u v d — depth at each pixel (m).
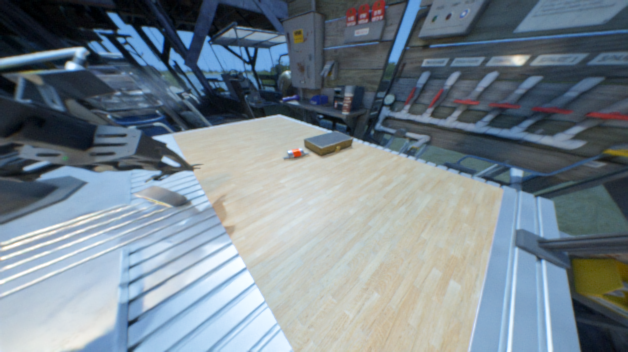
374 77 0.888
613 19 0.379
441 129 0.807
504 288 0.194
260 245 0.238
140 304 0.179
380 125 1.007
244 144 0.561
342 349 0.150
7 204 0.271
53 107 0.129
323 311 0.174
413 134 0.897
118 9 3.303
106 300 0.175
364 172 0.411
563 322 0.168
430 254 0.228
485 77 0.563
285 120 0.832
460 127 0.713
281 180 0.379
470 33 0.539
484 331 0.162
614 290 0.500
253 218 0.282
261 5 3.027
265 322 0.167
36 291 0.181
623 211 0.446
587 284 0.556
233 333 0.167
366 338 0.156
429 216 0.288
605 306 0.523
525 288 0.194
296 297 0.184
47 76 0.120
